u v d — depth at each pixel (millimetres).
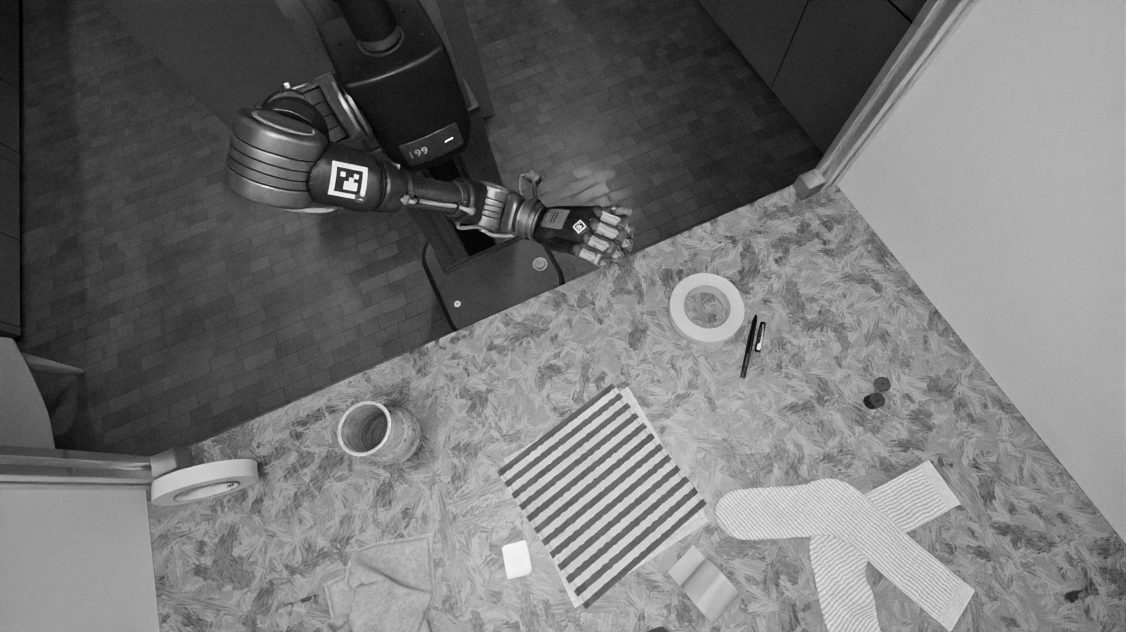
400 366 868
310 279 1844
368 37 680
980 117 661
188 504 795
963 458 771
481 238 1497
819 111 1856
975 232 736
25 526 620
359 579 737
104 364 1752
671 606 713
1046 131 595
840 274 897
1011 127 630
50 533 644
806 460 780
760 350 842
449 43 903
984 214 711
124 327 1803
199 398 1689
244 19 1380
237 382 1705
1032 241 664
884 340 847
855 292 883
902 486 755
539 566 740
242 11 1361
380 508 780
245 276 1861
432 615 722
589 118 2076
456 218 724
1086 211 591
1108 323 618
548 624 711
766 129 2014
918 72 701
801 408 810
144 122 2177
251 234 1931
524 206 735
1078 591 698
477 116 1078
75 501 691
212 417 1662
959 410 798
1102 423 677
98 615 657
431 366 865
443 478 793
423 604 722
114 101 2233
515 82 2171
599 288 907
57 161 2115
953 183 736
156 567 762
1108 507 718
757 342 846
